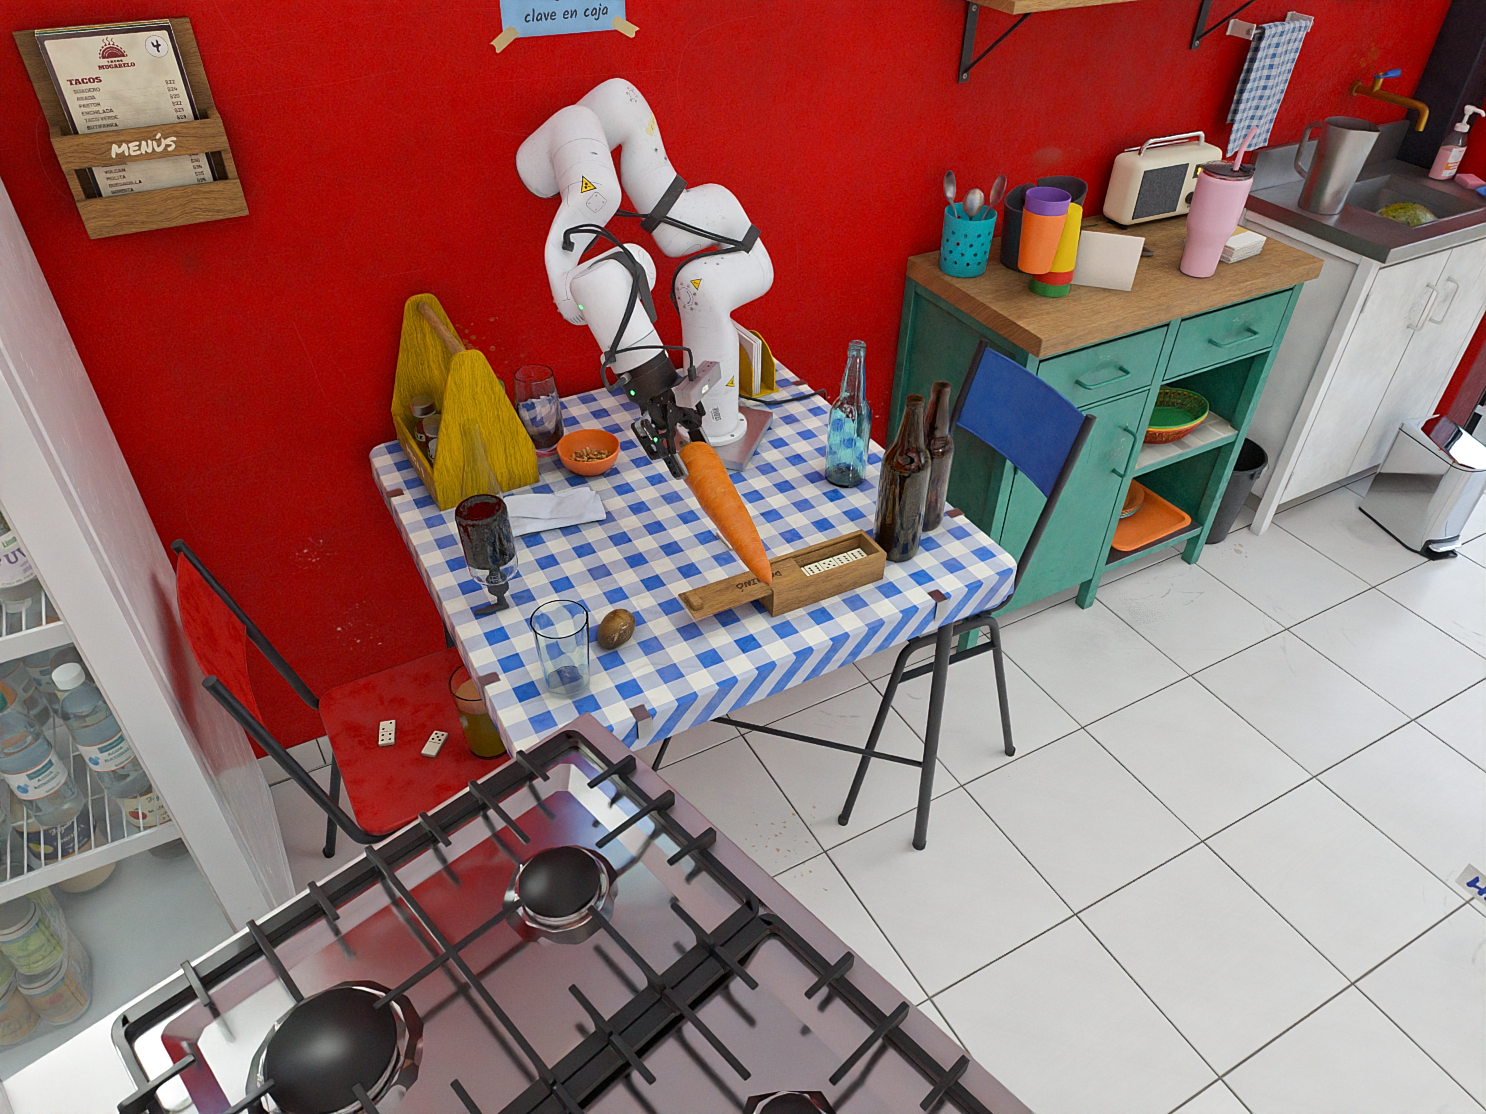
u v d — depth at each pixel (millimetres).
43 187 1362
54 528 1031
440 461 1586
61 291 1440
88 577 1076
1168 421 2483
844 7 1780
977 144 2092
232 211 1426
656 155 1596
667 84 1702
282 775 2124
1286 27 2242
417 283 1683
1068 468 1797
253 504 1760
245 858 1416
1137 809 2116
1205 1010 1784
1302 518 2920
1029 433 1901
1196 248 2079
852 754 2216
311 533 1846
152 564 1477
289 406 1694
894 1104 799
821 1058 827
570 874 929
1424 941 1895
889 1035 831
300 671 2003
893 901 1939
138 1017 824
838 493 1698
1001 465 2101
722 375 1701
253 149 1458
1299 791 2160
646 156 1588
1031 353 1923
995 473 2126
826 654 1425
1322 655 2487
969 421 2025
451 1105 794
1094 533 2409
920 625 1501
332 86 1462
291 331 1627
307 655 1990
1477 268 2599
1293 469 2728
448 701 1710
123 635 1133
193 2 1330
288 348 1640
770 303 2061
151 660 1203
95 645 1123
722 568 1541
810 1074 817
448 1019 847
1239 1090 1680
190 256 1495
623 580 1515
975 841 2047
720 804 2106
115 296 1477
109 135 1308
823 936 896
